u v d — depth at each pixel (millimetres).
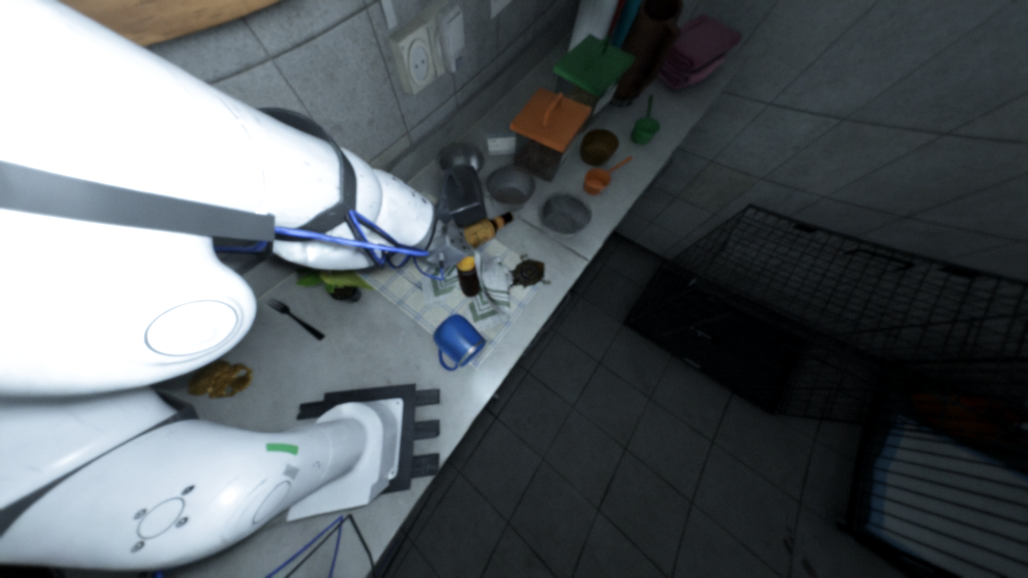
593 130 788
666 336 1392
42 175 112
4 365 122
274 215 169
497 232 701
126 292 132
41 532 219
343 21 488
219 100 151
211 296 153
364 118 587
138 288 134
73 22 121
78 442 235
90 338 128
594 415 1358
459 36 588
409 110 661
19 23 111
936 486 1312
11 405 211
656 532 1201
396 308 614
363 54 530
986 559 1245
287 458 262
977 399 1404
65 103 112
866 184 1060
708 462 1301
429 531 1181
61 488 226
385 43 550
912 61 880
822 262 1289
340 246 254
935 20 838
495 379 556
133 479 227
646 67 795
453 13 562
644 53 770
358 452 385
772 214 1164
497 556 1156
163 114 127
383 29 538
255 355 570
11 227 113
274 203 171
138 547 213
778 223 1253
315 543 461
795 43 927
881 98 932
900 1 838
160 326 139
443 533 1179
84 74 115
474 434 1315
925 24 845
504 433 1319
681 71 870
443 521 1192
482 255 648
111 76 120
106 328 130
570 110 684
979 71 863
